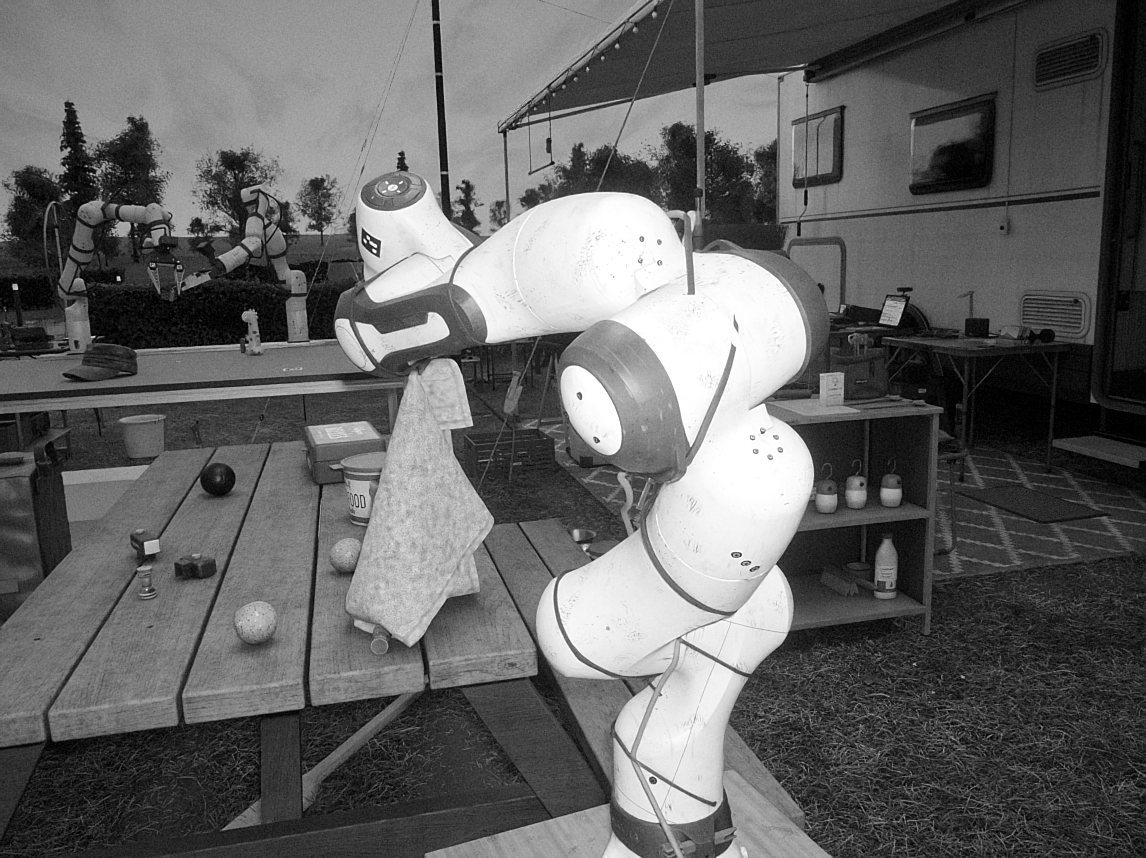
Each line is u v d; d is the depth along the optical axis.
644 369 0.614
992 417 6.578
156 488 2.127
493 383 8.629
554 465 5.381
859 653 2.856
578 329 0.761
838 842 1.956
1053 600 3.210
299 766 1.504
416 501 1.215
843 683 2.679
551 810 1.431
